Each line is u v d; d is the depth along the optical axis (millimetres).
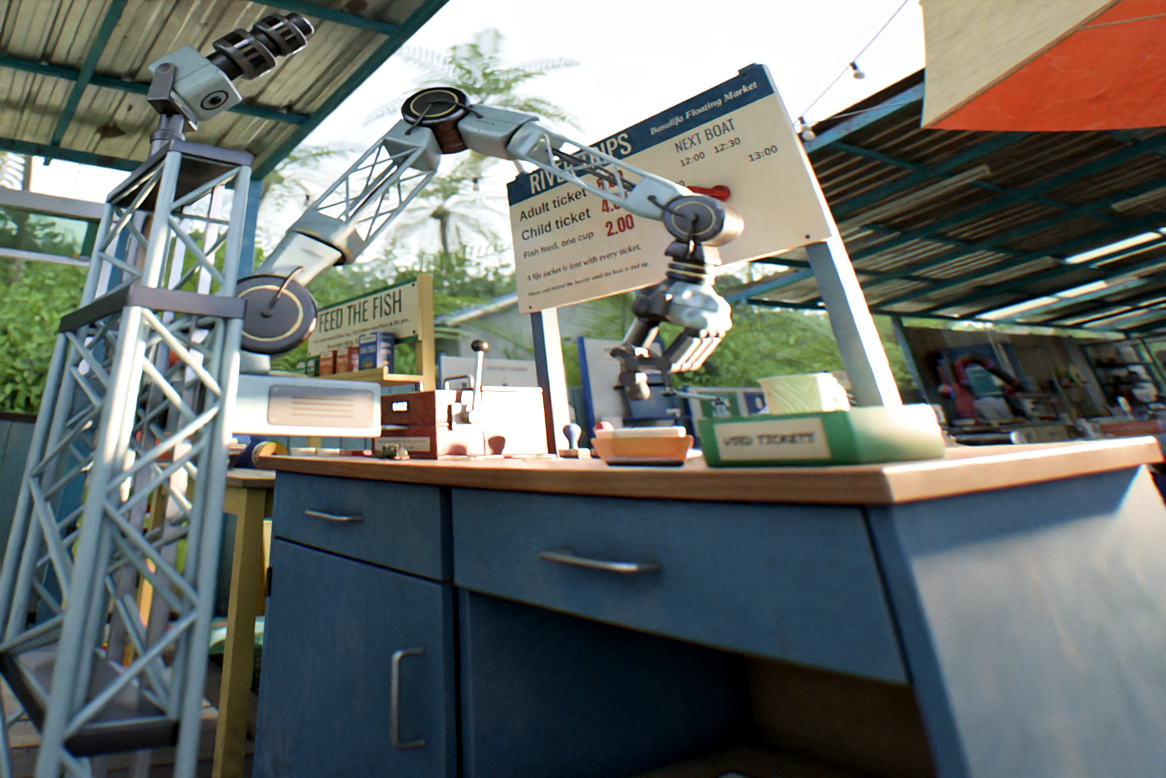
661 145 1377
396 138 1183
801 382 761
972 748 366
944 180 4414
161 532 728
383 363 1882
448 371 3716
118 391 700
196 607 611
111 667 688
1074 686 426
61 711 512
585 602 646
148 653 570
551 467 752
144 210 1144
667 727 789
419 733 748
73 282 12609
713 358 11259
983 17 1735
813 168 4460
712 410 4246
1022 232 5492
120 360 720
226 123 3797
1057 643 445
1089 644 457
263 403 804
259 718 1047
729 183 1206
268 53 1391
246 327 914
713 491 561
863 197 4697
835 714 760
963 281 6597
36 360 7845
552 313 1521
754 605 512
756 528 541
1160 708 445
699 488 573
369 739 812
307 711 945
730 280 23451
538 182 1669
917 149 4296
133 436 918
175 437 701
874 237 5619
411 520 930
